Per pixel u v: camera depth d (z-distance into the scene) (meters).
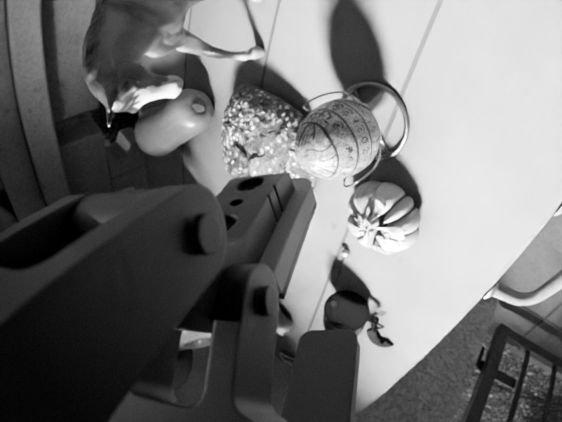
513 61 0.190
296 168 0.268
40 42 0.262
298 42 0.255
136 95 0.150
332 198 0.294
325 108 0.195
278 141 0.259
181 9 0.187
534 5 0.173
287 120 0.260
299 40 0.254
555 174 0.201
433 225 0.256
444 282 0.270
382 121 0.245
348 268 0.318
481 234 0.239
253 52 0.262
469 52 0.200
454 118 0.219
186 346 0.330
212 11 0.289
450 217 0.246
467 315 0.776
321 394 0.093
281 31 0.259
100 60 0.140
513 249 0.231
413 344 0.318
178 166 0.418
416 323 0.304
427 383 0.600
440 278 0.271
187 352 0.358
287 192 0.080
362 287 0.320
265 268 0.052
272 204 0.070
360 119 0.198
